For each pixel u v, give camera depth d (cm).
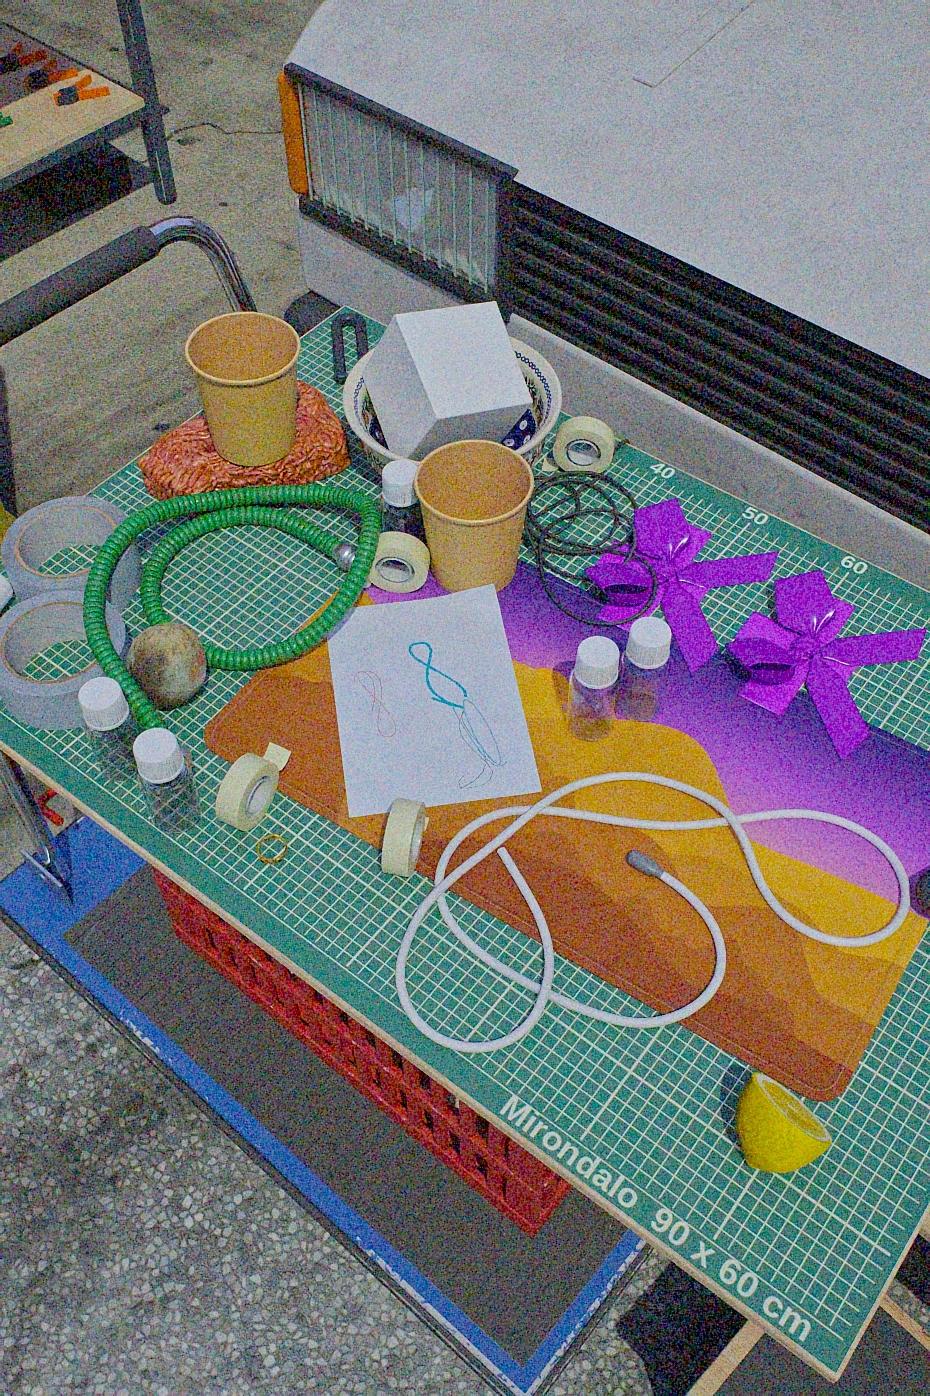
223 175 302.3
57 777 101.3
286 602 112.4
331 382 130.4
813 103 131.4
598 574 110.6
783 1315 77.5
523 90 137.9
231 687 106.7
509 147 137.2
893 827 97.9
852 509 131.9
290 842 97.6
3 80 279.6
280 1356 150.0
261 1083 150.3
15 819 194.8
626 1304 153.3
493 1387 132.6
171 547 114.5
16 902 165.1
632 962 91.2
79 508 113.2
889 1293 153.9
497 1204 138.8
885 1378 128.6
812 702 105.1
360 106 145.0
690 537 115.3
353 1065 146.4
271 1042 153.2
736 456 138.5
